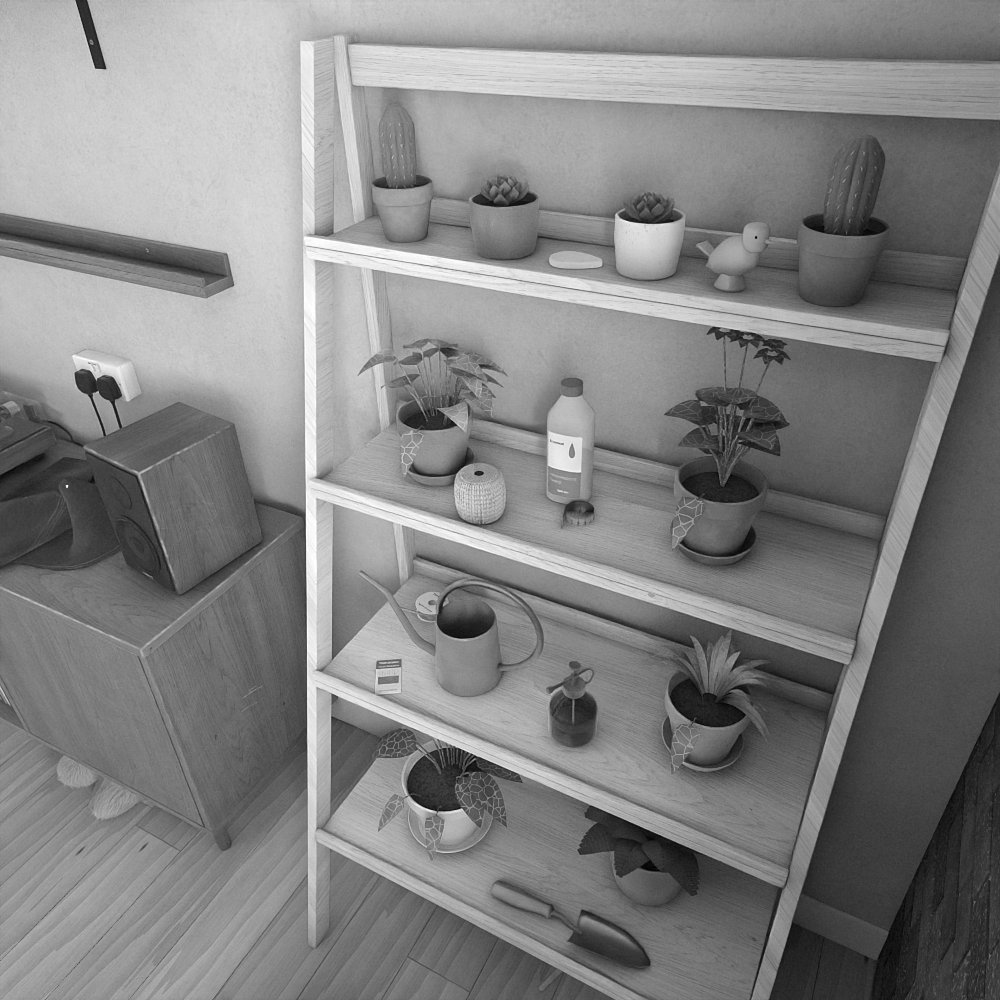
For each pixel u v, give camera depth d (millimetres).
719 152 1016
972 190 914
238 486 1567
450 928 1735
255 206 1415
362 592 1861
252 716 1767
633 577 1070
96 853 1901
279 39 1225
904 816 1439
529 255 1085
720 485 1104
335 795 2009
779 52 932
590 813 1395
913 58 878
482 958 1683
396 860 1541
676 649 1278
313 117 1097
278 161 1342
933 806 1396
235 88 1308
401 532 1590
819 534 1159
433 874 1516
